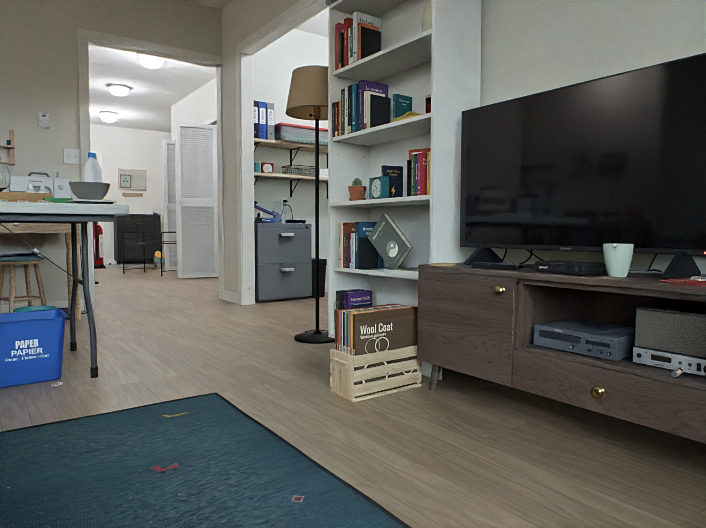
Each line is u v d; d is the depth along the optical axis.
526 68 2.075
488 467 1.373
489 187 1.996
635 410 1.360
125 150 9.815
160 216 9.963
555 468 1.365
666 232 1.484
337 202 2.666
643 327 1.414
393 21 2.661
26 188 3.553
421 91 2.514
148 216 9.831
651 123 1.506
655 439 1.553
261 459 1.393
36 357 2.103
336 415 1.763
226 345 2.839
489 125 1.985
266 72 4.856
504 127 1.929
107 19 4.031
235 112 4.391
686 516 1.128
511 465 1.384
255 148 4.707
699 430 1.237
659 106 1.486
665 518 1.121
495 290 1.681
